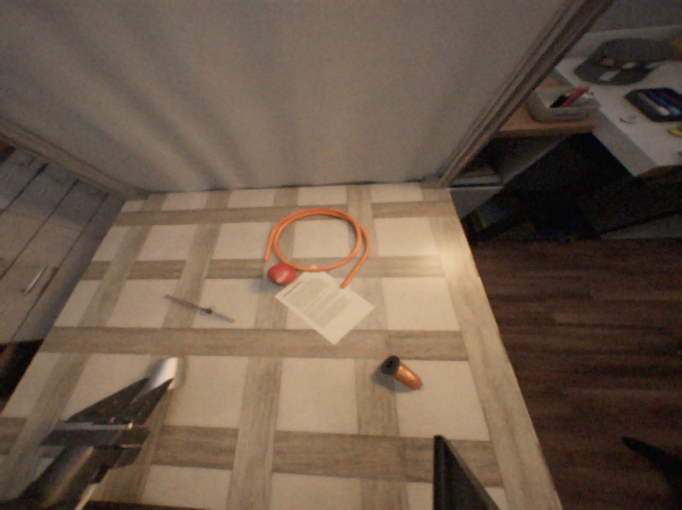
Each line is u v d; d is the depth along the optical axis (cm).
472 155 45.3
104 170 56.1
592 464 82.6
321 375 39.3
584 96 46.8
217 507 32.2
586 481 80.7
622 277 114.7
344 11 25.5
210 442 36.0
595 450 84.4
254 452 34.9
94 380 42.0
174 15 25.7
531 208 72.7
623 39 56.6
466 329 41.0
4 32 27.3
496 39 28.3
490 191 81.1
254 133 43.7
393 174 56.8
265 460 34.3
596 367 97.0
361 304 44.9
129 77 32.9
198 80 33.1
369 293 45.9
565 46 26.2
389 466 32.8
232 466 34.3
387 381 38.1
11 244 72.8
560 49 26.7
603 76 55.9
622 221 109.0
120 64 31.1
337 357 40.5
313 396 37.9
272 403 37.9
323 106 37.5
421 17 26.3
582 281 115.4
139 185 63.2
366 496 31.5
